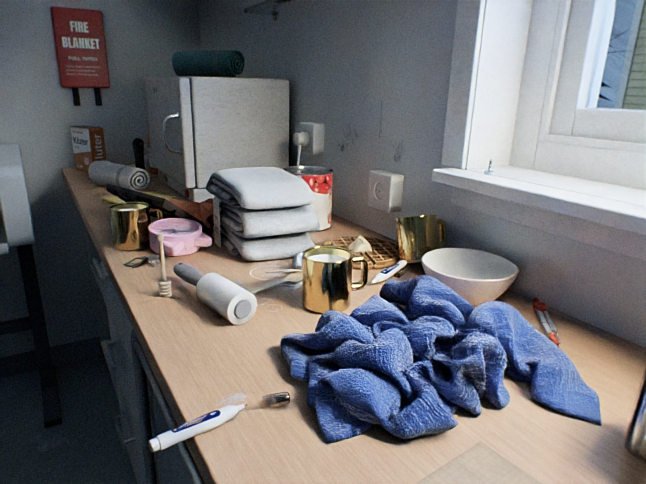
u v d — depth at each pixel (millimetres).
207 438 495
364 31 1140
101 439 1767
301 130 1394
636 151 777
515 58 913
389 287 755
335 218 1323
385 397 520
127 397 1372
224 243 1050
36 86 1877
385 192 1100
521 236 845
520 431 515
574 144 864
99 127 1875
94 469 1631
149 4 1995
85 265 2157
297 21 1397
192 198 1390
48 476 1597
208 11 2002
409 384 540
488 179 835
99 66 1932
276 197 962
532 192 748
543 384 563
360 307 680
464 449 488
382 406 508
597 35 839
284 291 850
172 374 601
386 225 1171
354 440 497
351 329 595
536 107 917
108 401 1977
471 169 934
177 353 648
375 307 672
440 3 929
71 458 1676
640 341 697
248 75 1746
